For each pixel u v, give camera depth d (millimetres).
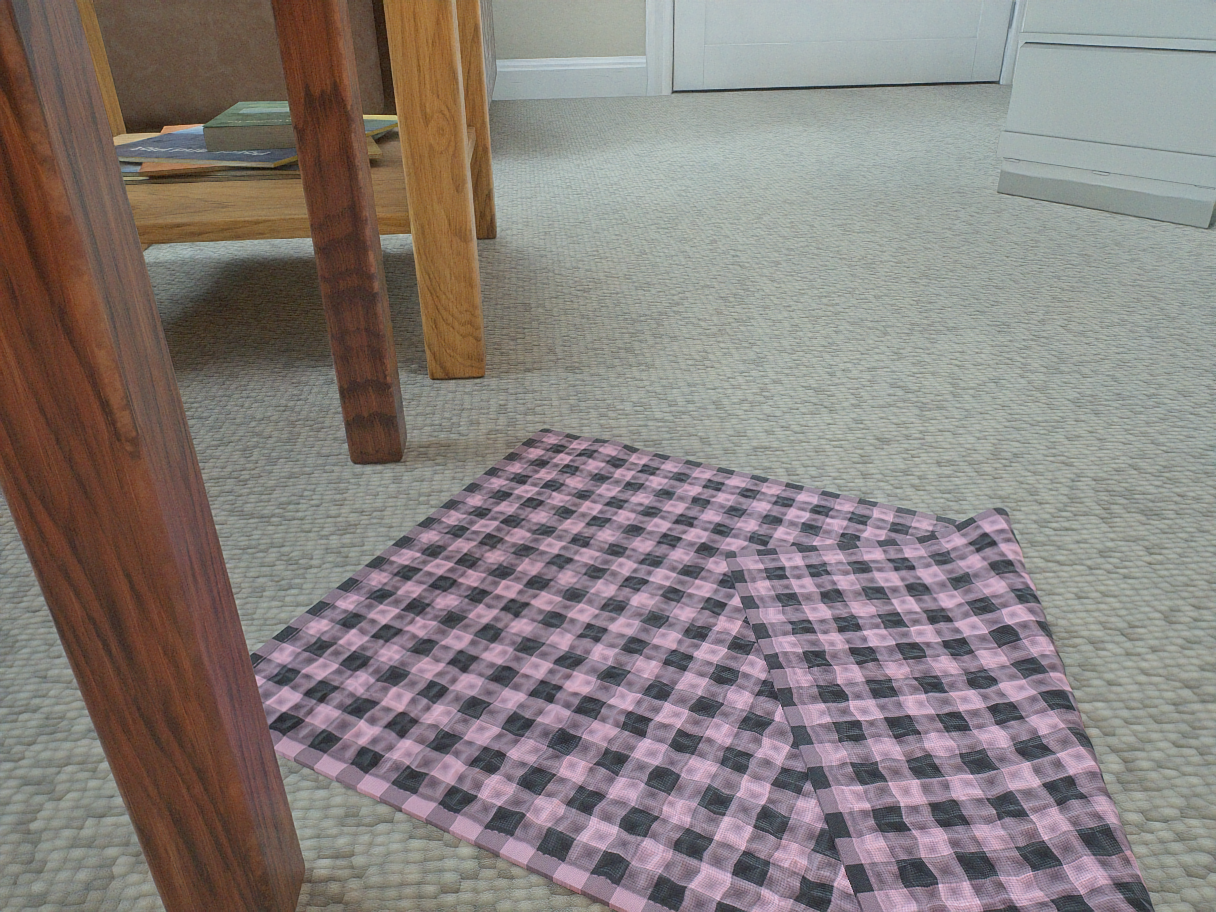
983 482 571
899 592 465
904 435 630
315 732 390
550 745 381
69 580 229
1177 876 325
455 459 611
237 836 276
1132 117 1107
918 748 373
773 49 2261
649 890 321
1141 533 518
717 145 1637
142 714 251
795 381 714
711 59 2260
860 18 2252
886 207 1207
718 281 940
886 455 605
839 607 455
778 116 1928
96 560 226
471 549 510
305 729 392
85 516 220
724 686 411
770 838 339
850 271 962
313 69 490
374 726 393
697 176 1403
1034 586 458
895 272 957
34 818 357
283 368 756
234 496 573
